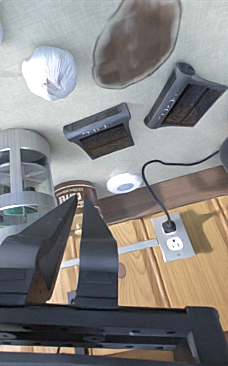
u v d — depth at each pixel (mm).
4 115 260
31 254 101
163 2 186
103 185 516
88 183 470
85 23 188
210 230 520
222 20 212
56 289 539
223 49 243
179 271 498
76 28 190
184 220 542
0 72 211
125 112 271
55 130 304
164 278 499
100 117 281
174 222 475
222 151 323
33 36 188
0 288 93
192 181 556
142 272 514
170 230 471
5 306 90
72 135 286
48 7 172
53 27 185
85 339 96
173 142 404
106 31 198
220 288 469
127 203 569
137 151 406
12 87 229
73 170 419
